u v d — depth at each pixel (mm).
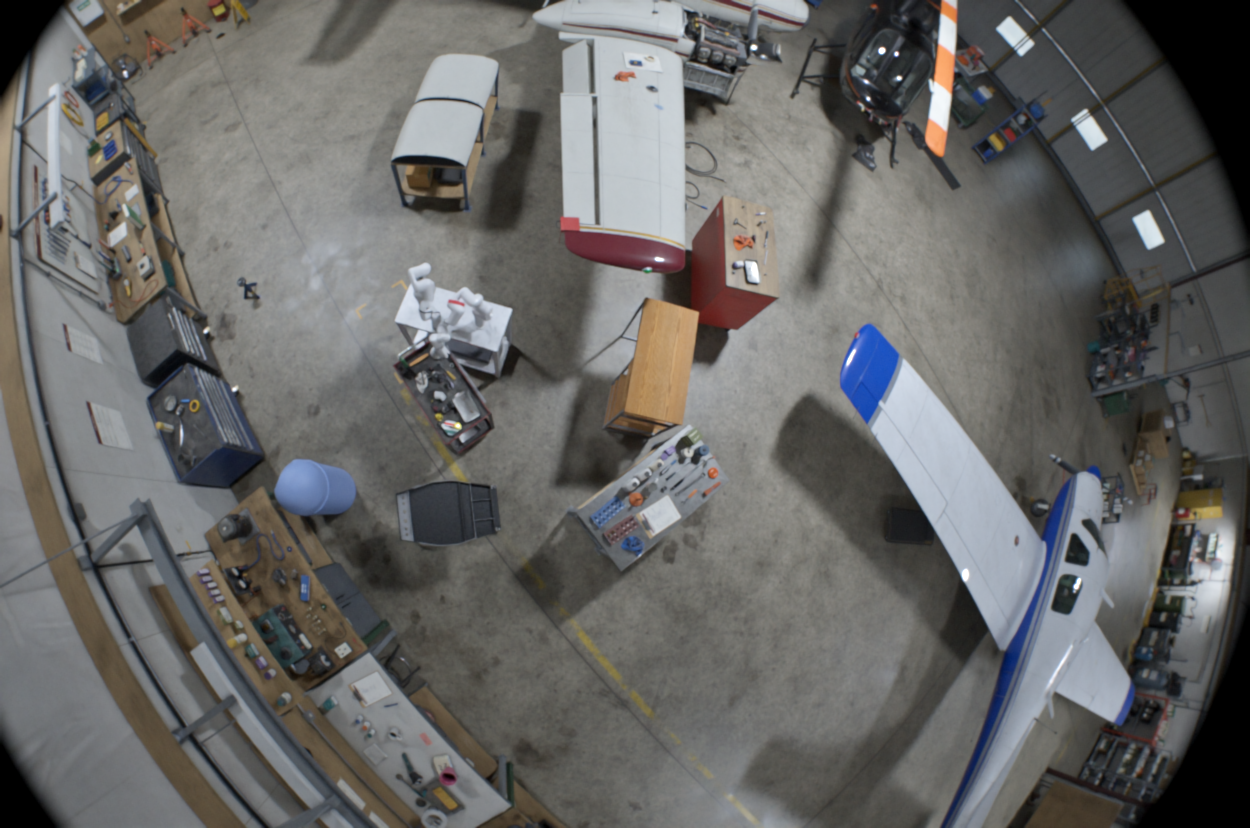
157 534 1885
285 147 4667
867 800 4504
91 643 1473
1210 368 6777
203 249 4262
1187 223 5933
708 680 4488
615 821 4007
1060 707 5447
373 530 4184
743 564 4780
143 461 2683
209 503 3391
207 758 1590
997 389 6097
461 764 3109
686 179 5541
